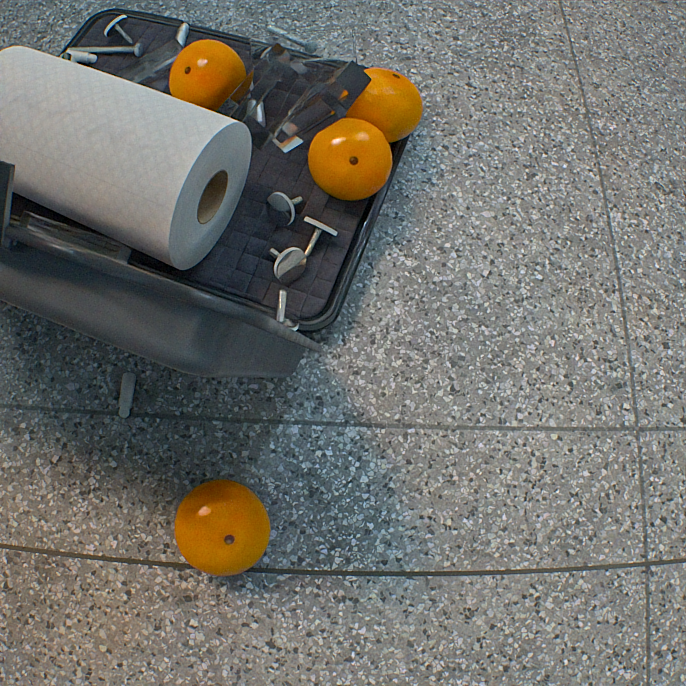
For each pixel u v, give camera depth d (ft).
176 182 1.467
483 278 1.976
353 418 1.799
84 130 1.491
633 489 1.781
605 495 1.770
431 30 2.337
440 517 1.721
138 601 1.583
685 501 1.777
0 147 1.545
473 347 1.896
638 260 2.047
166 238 1.529
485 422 1.821
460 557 1.687
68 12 2.275
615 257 2.043
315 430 1.780
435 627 1.618
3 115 1.516
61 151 1.504
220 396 1.792
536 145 2.175
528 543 1.711
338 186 1.788
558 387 1.873
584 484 1.778
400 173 2.087
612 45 2.407
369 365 1.855
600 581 1.684
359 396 1.822
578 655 1.608
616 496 1.771
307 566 1.652
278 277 1.772
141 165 1.476
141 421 1.750
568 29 2.413
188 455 1.729
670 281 2.031
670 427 1.854
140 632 1.555
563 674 1.588
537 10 2.438
